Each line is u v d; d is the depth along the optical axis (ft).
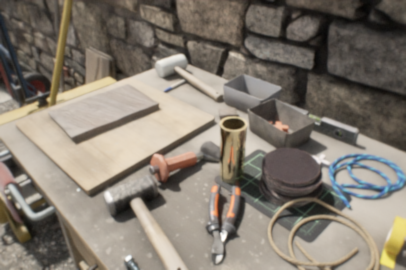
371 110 3.345
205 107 3.701
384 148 3.015
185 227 2.357
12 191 2.966
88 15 6.944
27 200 5.411
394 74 3.049
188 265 2.112
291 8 3.649
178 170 2.855
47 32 8.996
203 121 3.359
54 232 5.726
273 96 3.457
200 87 3.940
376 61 3.109
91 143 3.109
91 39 7.219
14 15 10.585
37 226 5.809
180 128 3.268
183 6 4.716
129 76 6.863
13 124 3.533
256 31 3.957
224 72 4.670
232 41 4.372
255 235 2.284
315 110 3.857
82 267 4.251
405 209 2.430
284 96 4.085
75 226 2.394
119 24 6.163
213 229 2.263
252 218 2.405
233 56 4.404
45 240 5.600
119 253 2.199
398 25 3.001
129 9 5.797
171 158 2.752
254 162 2.900
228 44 4.575
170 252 2.082
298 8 3.593
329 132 3.155
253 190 2.624
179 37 5.110
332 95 3.582
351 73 3.318
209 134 3.276
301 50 3.685
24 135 3.343
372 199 2.519
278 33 3.744
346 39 3.218
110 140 3.139
